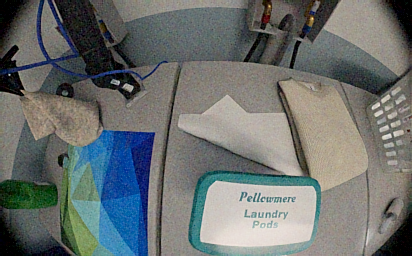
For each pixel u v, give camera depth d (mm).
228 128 268
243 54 447
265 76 323
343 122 216
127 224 206
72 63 401
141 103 314
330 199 192
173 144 269
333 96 257
